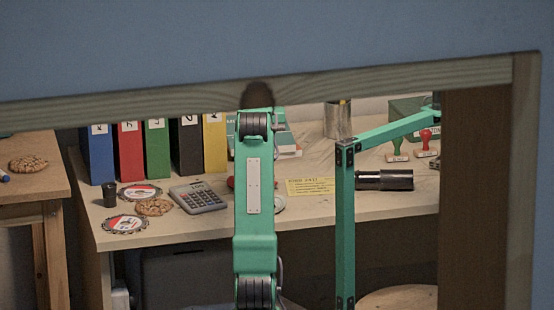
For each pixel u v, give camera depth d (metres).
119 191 4.045
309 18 0.918
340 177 3.511
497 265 1.016
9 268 4.456
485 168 1.019
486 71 0.948
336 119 4.318
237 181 3.461
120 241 3.797
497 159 0.995
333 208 3.932
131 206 3.970
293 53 0.924
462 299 1.094
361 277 4.710
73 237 4.464
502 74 0.951
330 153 4.254
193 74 0.915
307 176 4.117
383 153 4.246
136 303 3.948
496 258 1.016
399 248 4.637
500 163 0.991
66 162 4.378
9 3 0.877
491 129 1.000
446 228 1.112
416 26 0.934
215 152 4.128
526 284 1.008
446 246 1.116
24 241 4.436
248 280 3.455
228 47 0.914
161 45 0.905
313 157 4.232
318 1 0.915
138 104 0.908
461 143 1.061
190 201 3.949
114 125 4.111
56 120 0.901
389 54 0.937
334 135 4.336
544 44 0.956
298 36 0.921
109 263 3.909
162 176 4.120
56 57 0.894
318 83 0.927
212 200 3.958
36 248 4.336
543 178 0.990
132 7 0.893
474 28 0.943
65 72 0.898
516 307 1.013
